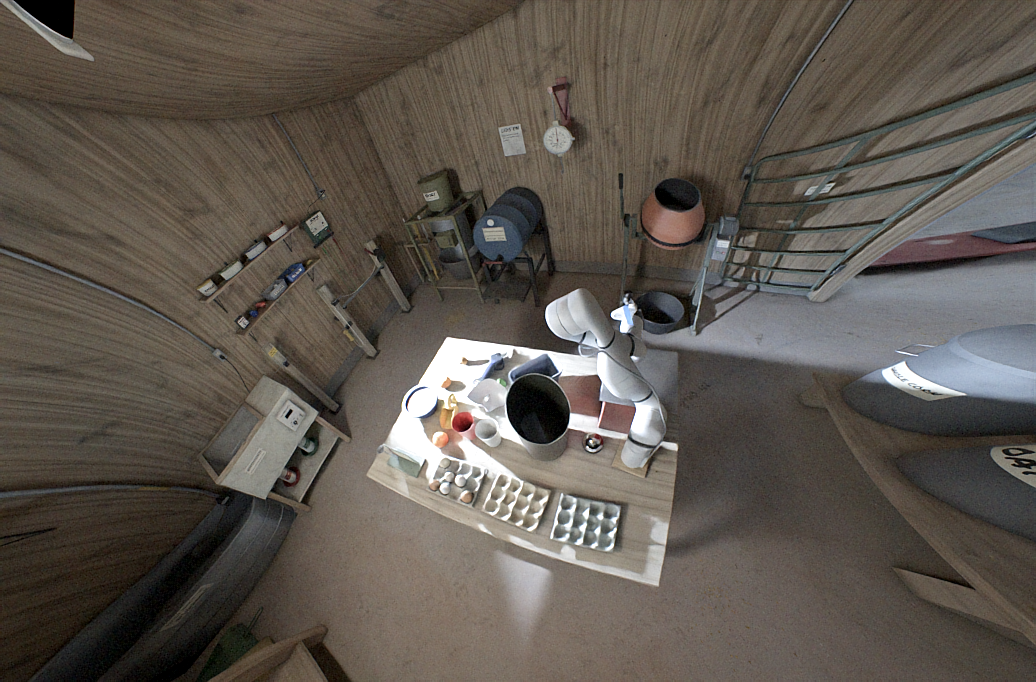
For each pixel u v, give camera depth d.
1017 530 0.954
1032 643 0.928
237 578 1.524
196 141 1.410
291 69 1.200
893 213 1.585
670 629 1.068
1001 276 1.840
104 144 1.218
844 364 1.636
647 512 0.831
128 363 1.306
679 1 1.266
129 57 0.945
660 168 1.931
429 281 3.738
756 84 1.363
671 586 1.180
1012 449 0.924
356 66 1.468
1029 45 1.234
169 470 1.487
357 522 1.843
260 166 1.699
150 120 1.300
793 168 1.550
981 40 1.229
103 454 1.301
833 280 1.867
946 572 1.054
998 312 1.680
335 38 1.082
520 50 1.603
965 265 1.953
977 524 0.983
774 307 2.127
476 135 2.268
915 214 1.519
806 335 1.860
